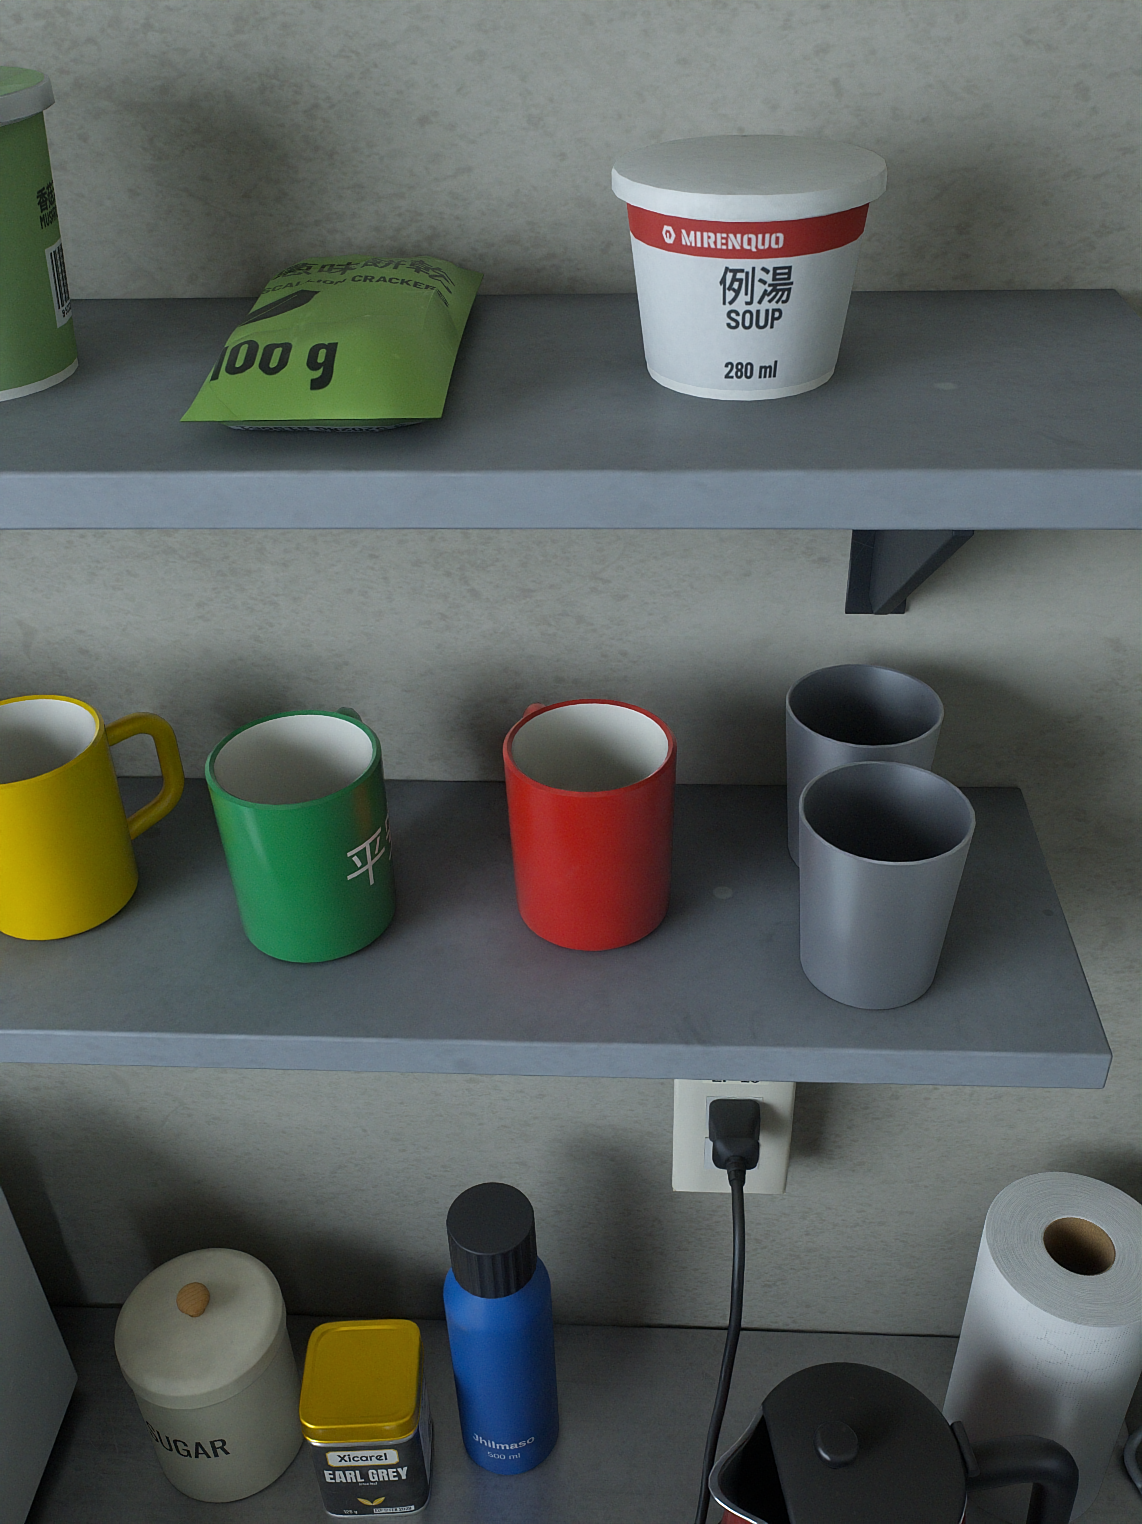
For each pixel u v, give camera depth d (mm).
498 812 760
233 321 606
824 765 659
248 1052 634
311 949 657
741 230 472
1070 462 459
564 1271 1042
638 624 724
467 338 579
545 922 663
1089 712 739
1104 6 552
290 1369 961
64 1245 1059
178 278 635
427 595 721
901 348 555
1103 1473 930
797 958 660
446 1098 940
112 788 674
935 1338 1054
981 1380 892
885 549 652
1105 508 461
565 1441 996
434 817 758
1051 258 609
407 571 714
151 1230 1042
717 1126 847
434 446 485
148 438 498
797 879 707
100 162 608
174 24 575
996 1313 854
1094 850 791
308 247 624
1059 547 686
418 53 576
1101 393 509
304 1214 1020
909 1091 911
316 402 477
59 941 684
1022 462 460
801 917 637
